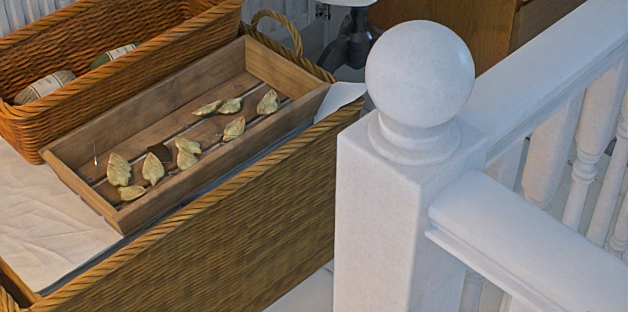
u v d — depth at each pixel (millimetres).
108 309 1413
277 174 1562
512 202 709
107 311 1412
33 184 1501
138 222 1407
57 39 1640
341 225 801
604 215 1251
